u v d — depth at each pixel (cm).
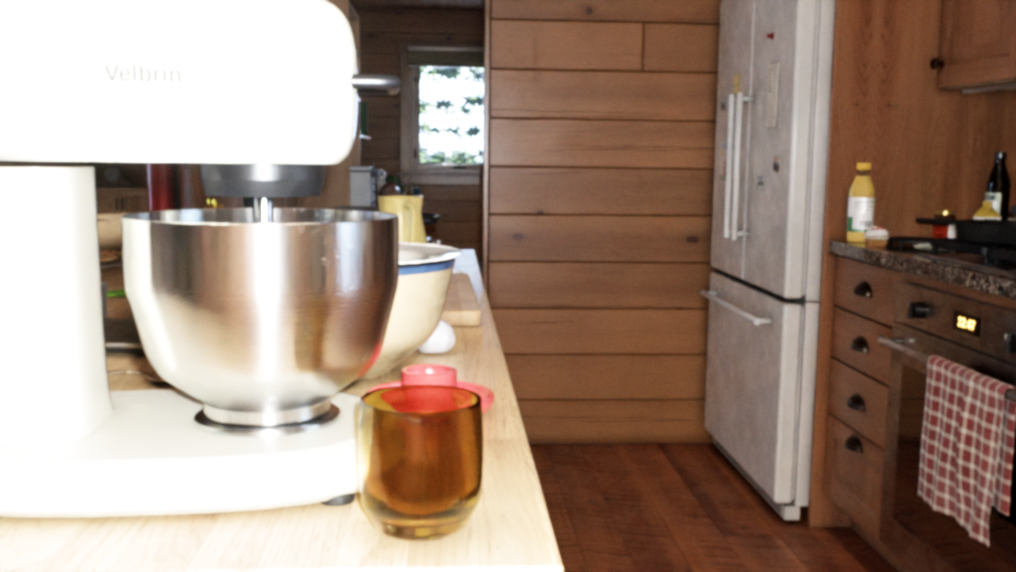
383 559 59.7
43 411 69.8
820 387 314.8
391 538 62.9
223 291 66.1
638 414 411.3
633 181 398.7
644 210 400.5
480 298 169.1
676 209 401.2
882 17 300.8
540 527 65.1
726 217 358.0
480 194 927.6
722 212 383.7
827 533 315.8
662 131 396.8
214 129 68.3
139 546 61.1
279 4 68.2
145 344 71.2
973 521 210.5
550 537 63.5
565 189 397.5
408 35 904.9
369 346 73.2
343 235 68.5
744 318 334.9
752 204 346.0
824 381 314.6
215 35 67.4
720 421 385.3
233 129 68.4
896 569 288.6
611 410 410.4
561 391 408.1
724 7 382.0
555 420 409.5
